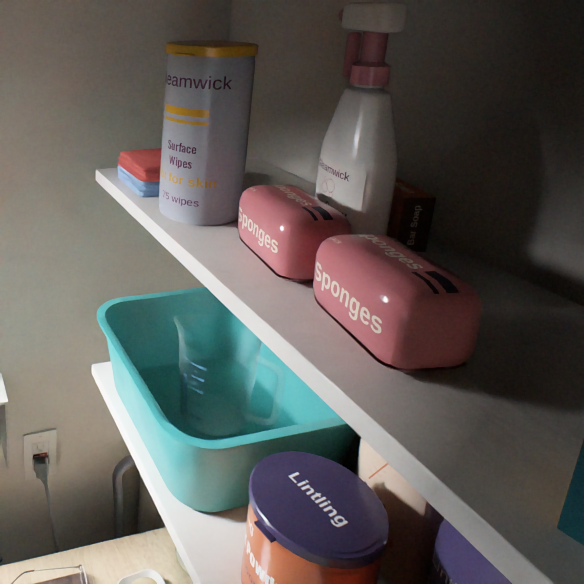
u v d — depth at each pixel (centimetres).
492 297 51.1
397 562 61.1
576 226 50.0
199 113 63.8
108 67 99.5
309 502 57.2
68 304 110.3
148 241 111.0
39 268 106.6
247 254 59.7
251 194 59.0
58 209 104.4
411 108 66.0
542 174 52.5
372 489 63.4
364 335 41.5
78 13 95.7
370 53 54.9
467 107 59.3
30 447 116.5
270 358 92.9
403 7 51.7
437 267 41.6
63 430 118.0
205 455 66.1
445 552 52.7
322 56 79.9
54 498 122.3
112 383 95.2
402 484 59.3
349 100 56.8
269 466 61.6
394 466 34.4
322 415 81.0
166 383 94.6
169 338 98.8
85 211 105.9
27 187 101.7
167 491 74.1
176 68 64.6
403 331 38.6
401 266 41.7
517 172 54.7
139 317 96.9
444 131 62.0
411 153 66.4
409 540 59.7
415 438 34.4
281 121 90.0
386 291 39.6
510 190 55.5
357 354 42.7
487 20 56.6
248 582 59.5
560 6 50.1
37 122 99.0
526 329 46.1
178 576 105.3
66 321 111.2
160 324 98.0
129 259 111.0
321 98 80.7
